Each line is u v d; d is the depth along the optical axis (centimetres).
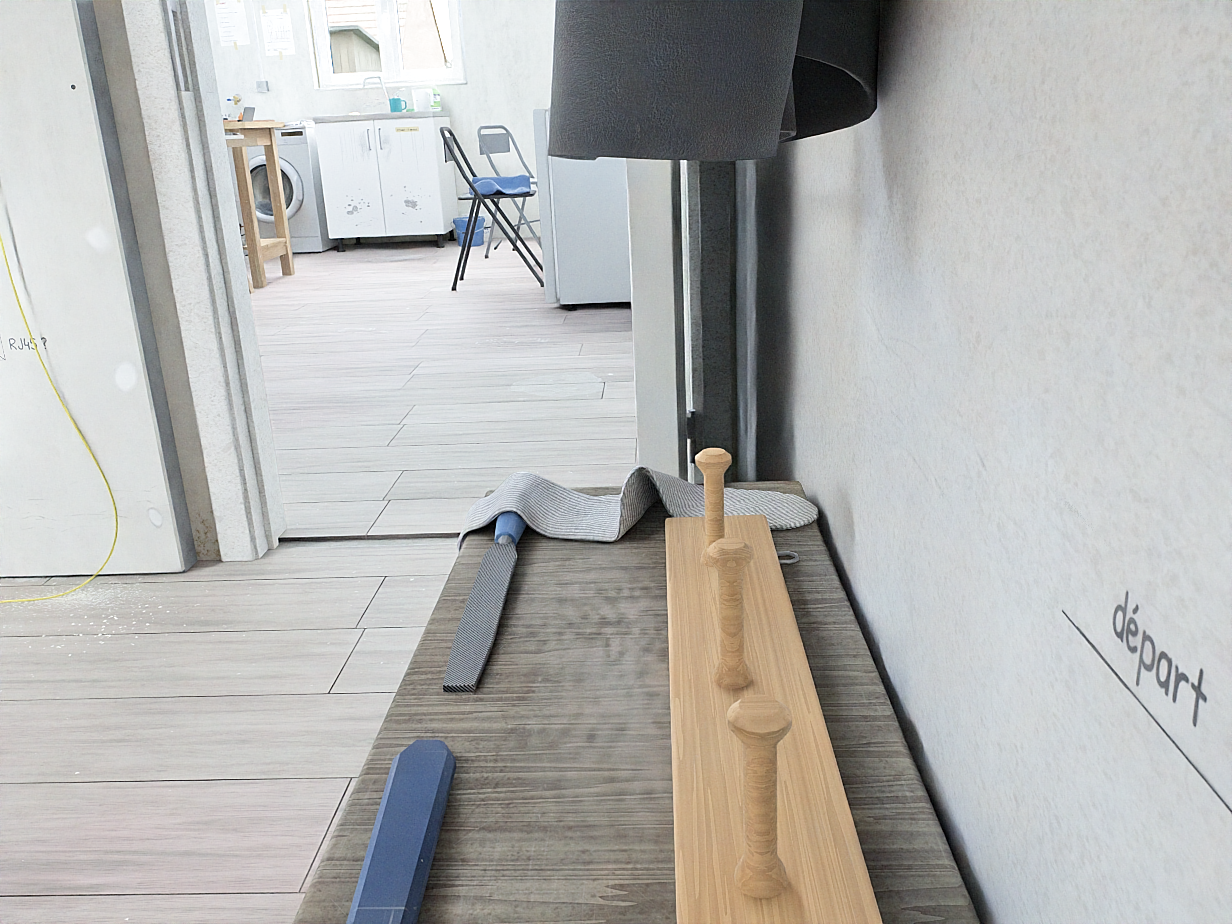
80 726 142.8
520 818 49.3
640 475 84.7
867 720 55.9
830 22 54.7
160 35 167.0
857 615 73.0
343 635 165.2
